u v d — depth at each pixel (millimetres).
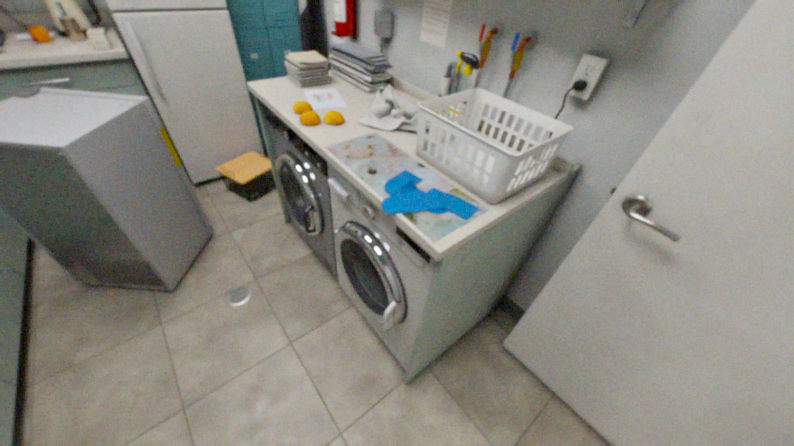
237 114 2084
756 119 580
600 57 867
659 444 1032
